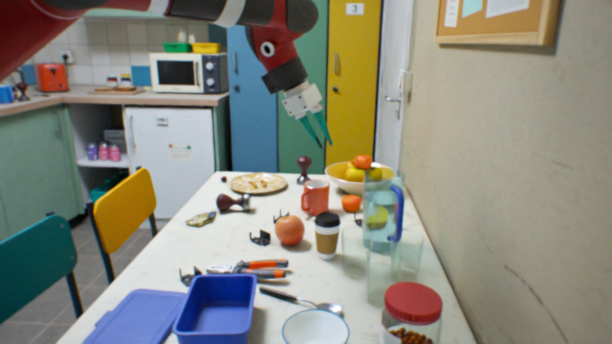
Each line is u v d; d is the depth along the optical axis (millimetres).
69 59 3080
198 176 2669
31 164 2356
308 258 1024
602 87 429
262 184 1529
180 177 2680
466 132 871
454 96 968
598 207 430
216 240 1110
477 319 774
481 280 759
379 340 709
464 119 887
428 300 671
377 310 829
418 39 1423
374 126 2660
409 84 1518
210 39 3007
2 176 2152
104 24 3028
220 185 1528
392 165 1986
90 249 2544
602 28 432
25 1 668
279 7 749
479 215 779
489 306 717
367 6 2450
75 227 2836
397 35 1947
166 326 758
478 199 787
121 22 3016
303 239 1121
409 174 1519
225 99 2681
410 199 1415
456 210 926
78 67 3129
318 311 756
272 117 2673
